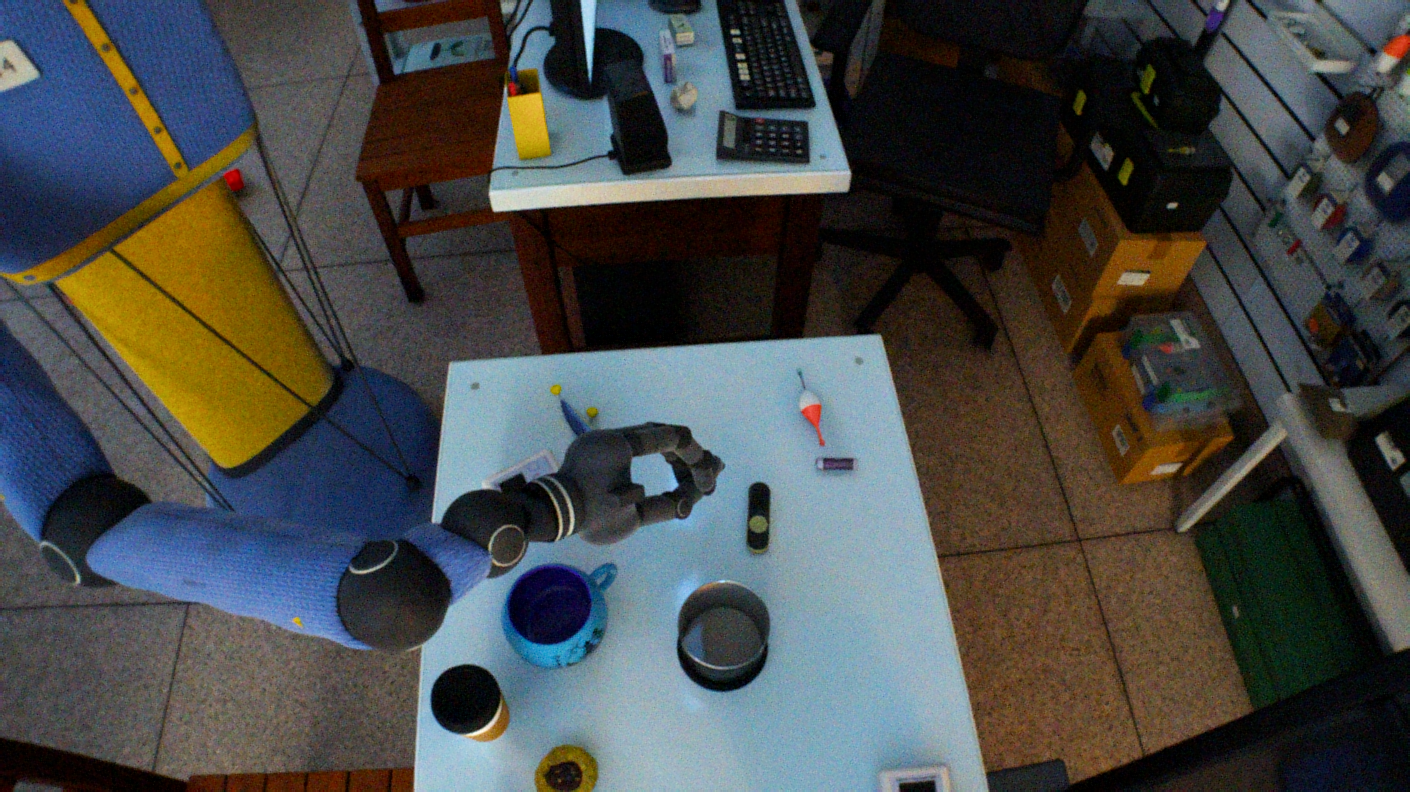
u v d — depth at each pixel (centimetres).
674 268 210.9
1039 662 158.3
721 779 76.5
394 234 189.6
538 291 153.3
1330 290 153.7
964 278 218.5
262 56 281.6
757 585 88.3
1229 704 152.3
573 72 119.7
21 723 143.0
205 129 90.8
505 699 80.3
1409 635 109.0
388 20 181.6
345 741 145.8
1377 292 137.8
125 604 158.7
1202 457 177.1
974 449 187.4
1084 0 162.3
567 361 105.1
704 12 155.9
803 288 160.1
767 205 145.0
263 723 146.6
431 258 218.8
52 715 144.3
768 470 96.6
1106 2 229.8
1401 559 115.9
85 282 109.3
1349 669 137.7
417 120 183.4
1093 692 154.5
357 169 173.1
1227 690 154.0
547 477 71.8
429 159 174.8
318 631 60.1
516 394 102.0
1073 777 144.9
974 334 207.2
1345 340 145.4
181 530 66.1
